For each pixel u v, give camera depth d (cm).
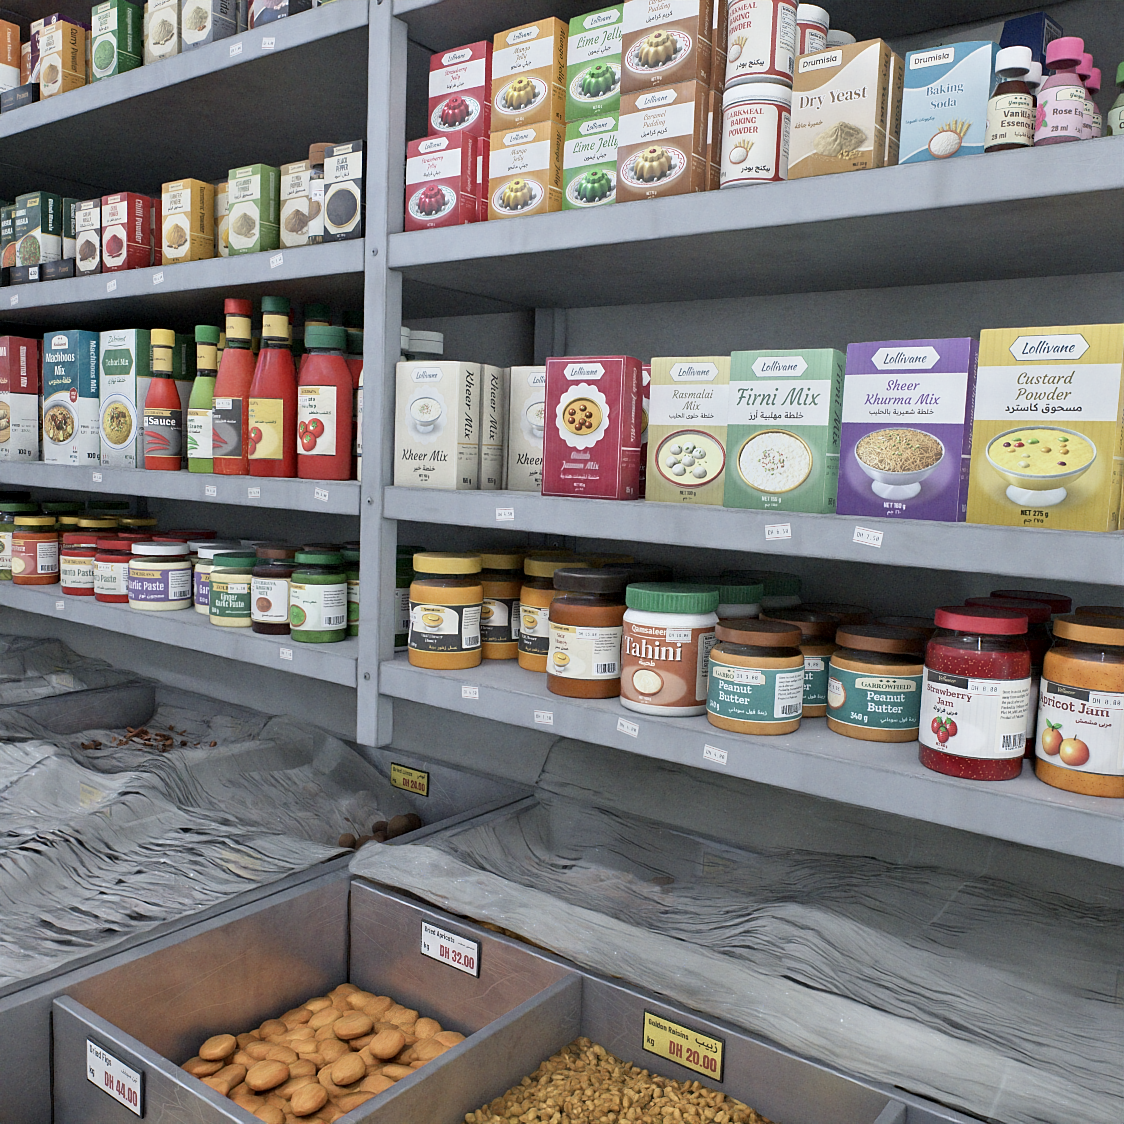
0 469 160.0
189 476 131.0
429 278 113.5
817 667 94.0
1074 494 71.7
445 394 105.4
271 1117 84.5
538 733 140.7
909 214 77.1
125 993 88.0
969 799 76.1
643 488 101.3
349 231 112.3
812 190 80.5
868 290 110.4
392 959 104.5
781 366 83.7
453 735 150.1
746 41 83.7
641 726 92.8
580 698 98.8
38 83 149.9
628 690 94.5
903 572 110.0
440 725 151.6
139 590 140.5
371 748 154.7
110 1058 77.3
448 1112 77.1
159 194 185.1
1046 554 72.0
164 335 137.0
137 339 141.7
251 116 139.6
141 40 140.6
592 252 95.8
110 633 203.1
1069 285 98.9
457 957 98.7
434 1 102.3
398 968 104.0
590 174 97.7
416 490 107.6
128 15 138.0
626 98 91.1
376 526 111.0
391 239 107.6
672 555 126.7
